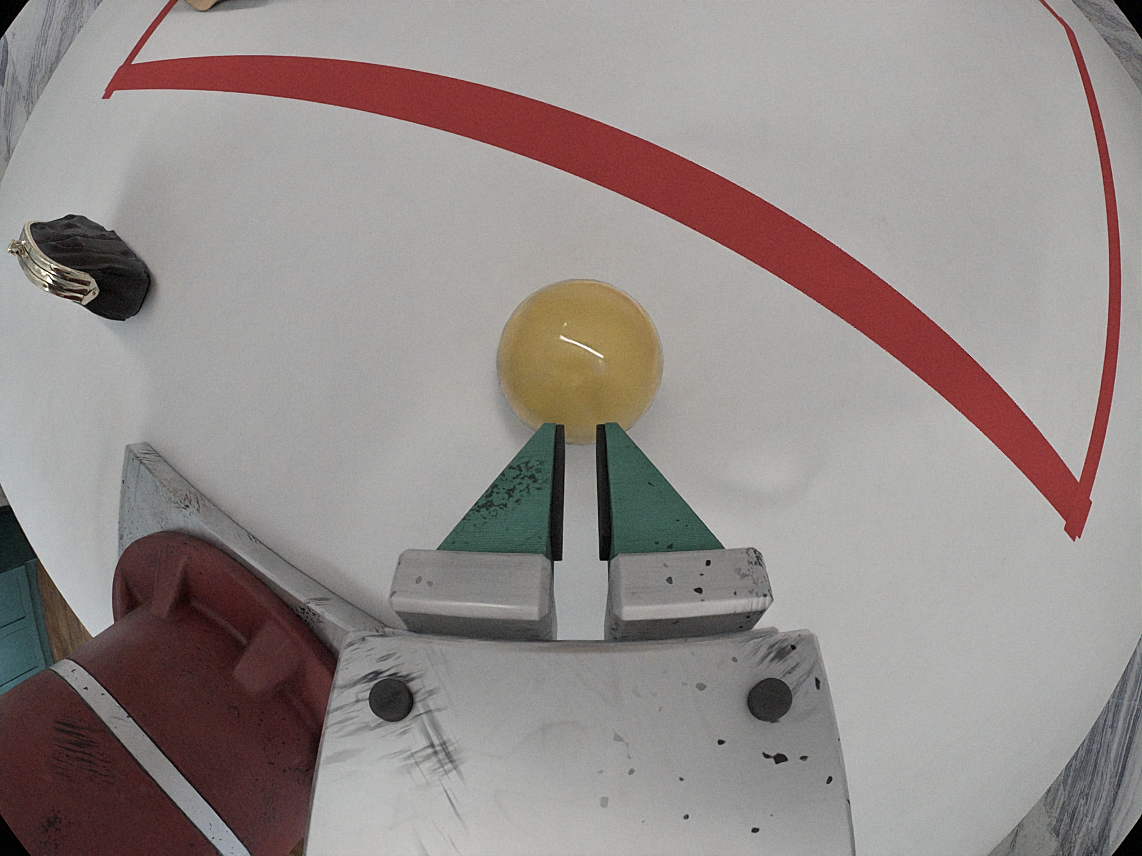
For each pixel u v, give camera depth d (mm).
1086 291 145
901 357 156
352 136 157
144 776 64
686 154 154
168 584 137
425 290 161
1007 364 153
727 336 159
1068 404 152
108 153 159
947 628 164
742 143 152
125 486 156
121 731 69
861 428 159
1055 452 154
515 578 66
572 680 52
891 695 168
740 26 146
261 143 158
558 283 123
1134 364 144
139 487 155
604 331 112
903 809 175
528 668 54
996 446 157
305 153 158
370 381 164
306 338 164
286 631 145
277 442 168
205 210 161
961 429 157
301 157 158
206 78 154
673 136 153
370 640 55
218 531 156
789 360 158
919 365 156
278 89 155
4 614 729
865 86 146
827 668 167
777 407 160
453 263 160
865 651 166
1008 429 155
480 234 159
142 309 166
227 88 155
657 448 163
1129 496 152
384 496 167
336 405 165
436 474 166
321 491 168
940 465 159
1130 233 133
